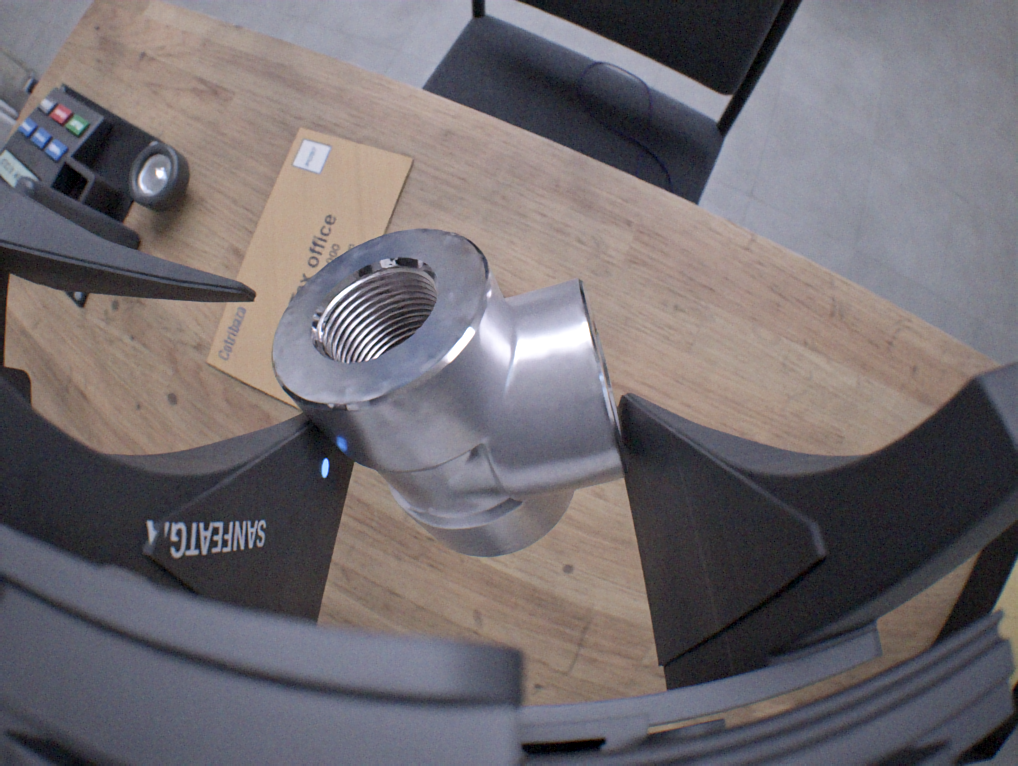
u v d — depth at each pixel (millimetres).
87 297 473
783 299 393
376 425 90
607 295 414
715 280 406
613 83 767
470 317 95
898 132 1151
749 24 527
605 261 422
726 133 726
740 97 653
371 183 462
